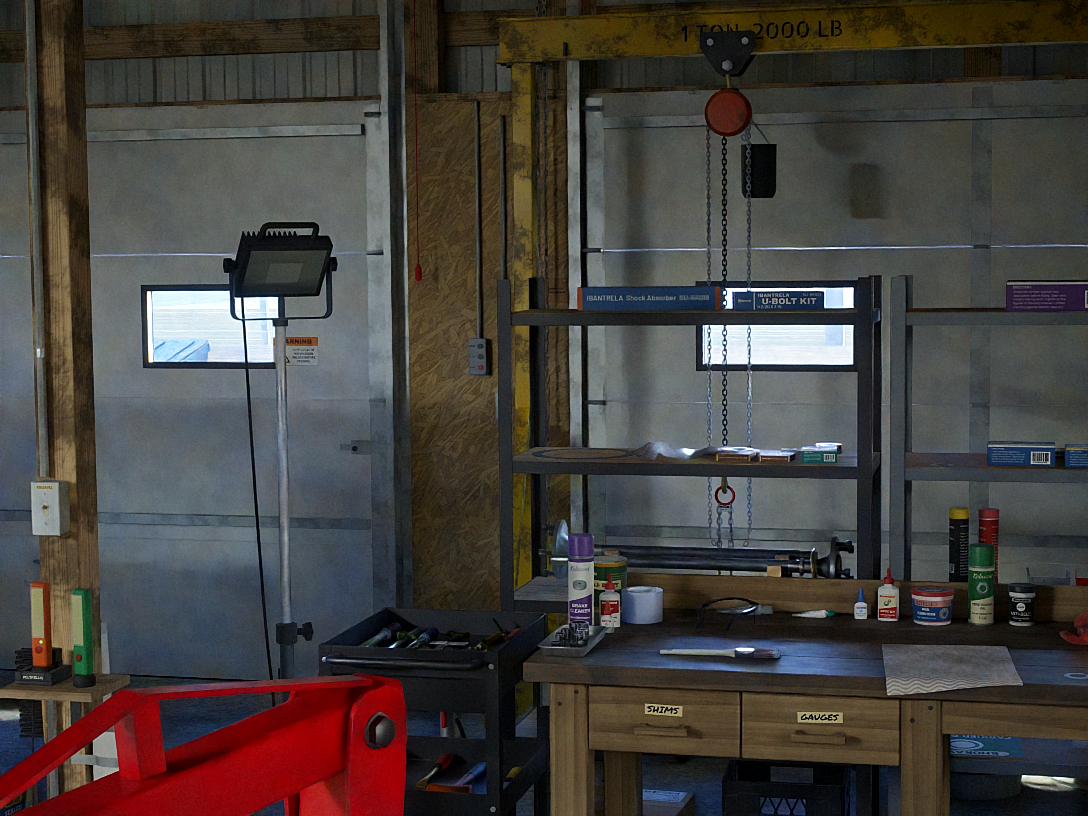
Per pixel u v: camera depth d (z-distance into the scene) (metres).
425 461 8.009
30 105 3.799
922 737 4.269
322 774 1.813
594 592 5.028
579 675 4.393
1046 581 5.063
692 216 7.611
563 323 5.135
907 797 4.288
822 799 5.108
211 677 8.262
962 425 7.430
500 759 4.665
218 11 8.216
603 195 7.687
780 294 5.161
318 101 7.992
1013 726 4.224
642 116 7.586
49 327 3.851
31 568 8.423
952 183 7.365
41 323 3.835
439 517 8.015
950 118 7.308
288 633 4.262
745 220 7.563
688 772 6.732
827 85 7.496
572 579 4.763
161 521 8.215
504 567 5.225
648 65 7.800
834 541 5.073
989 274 7.359
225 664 8.242
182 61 8.273
